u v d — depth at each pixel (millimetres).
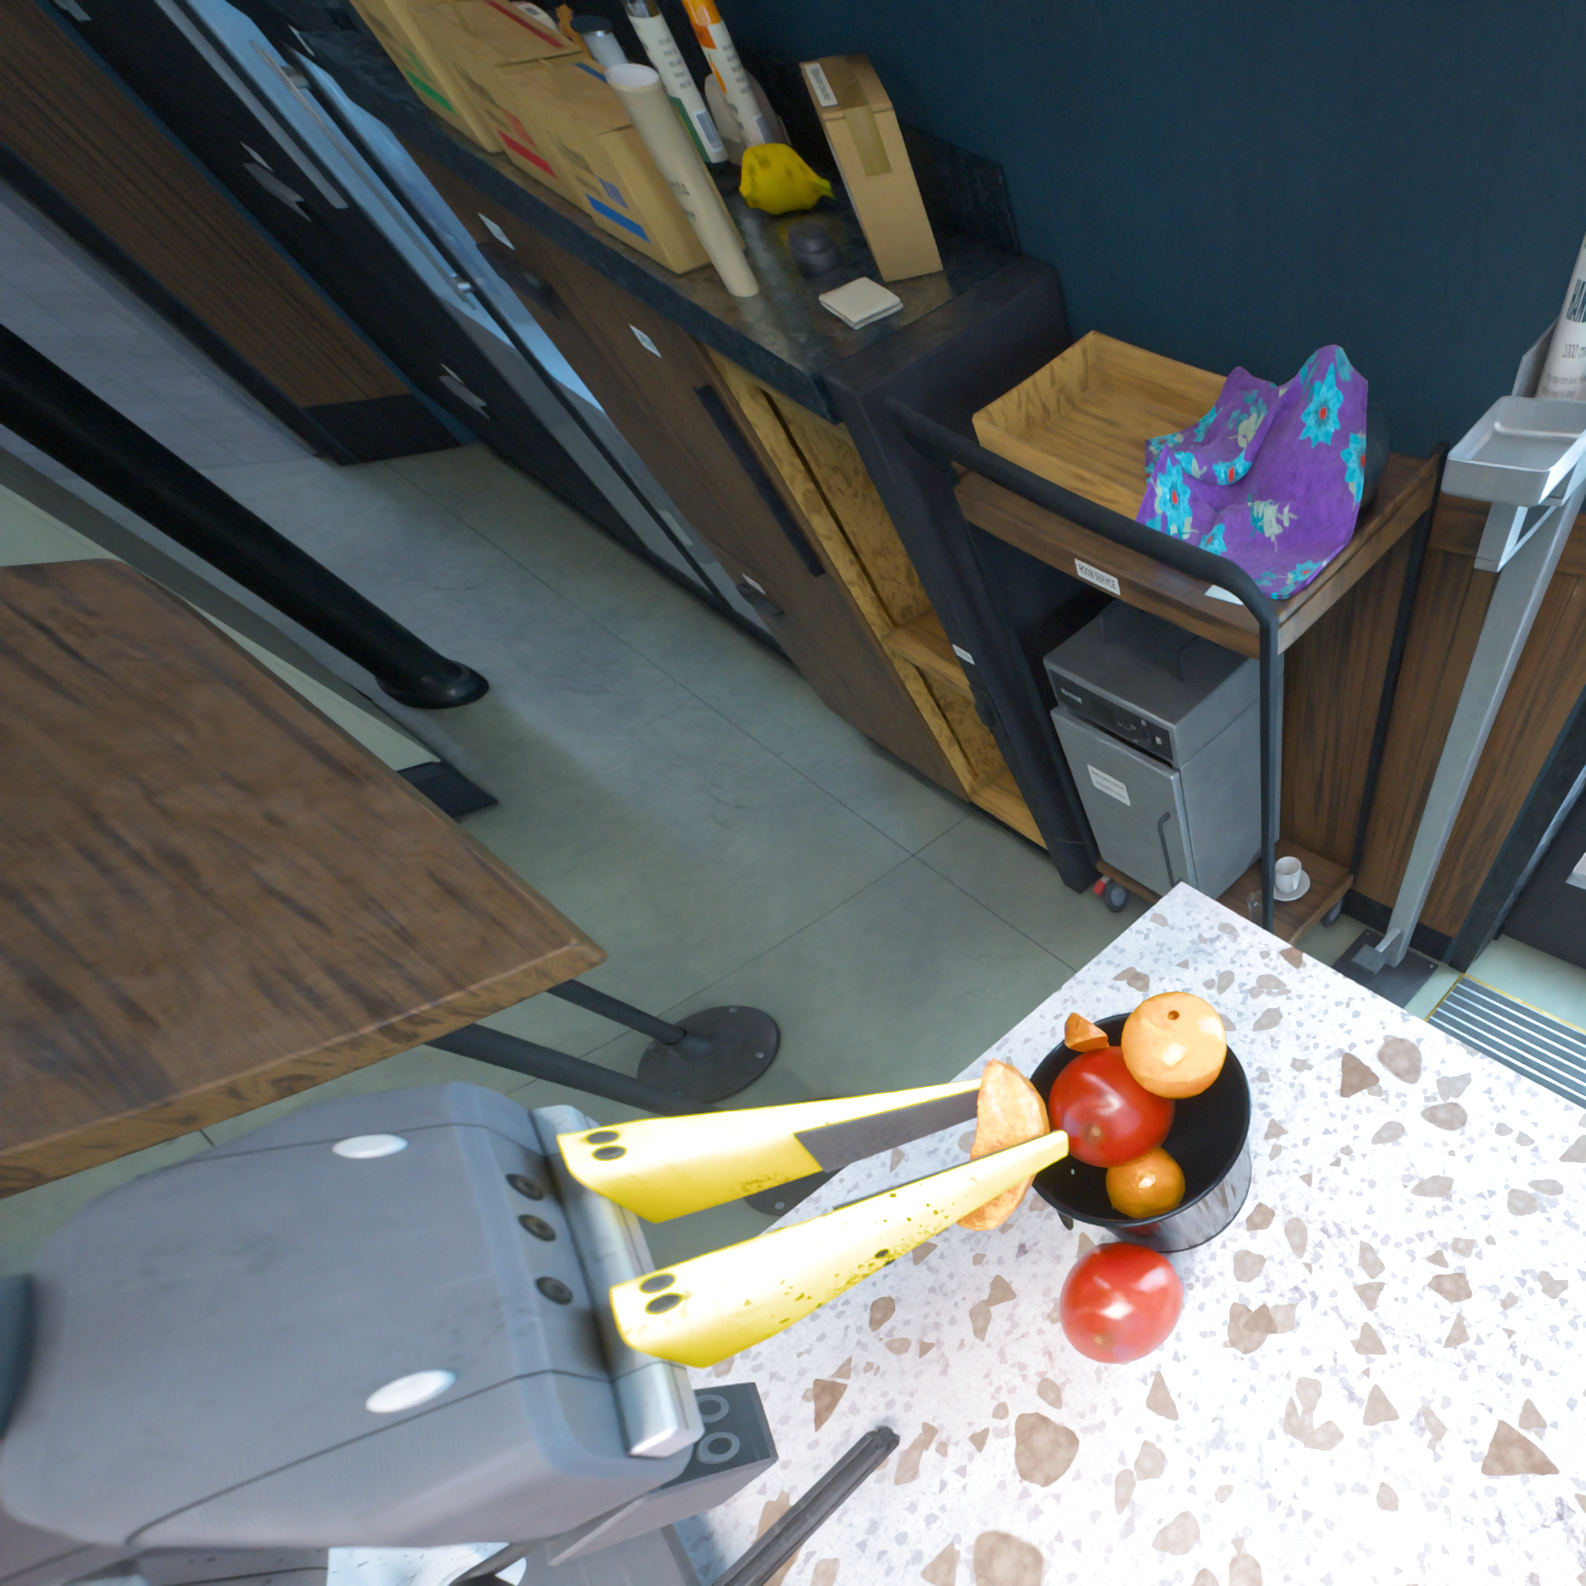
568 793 2174
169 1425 91
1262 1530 335
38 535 1671
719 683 2445
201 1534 88
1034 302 1089
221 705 953
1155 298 1018
